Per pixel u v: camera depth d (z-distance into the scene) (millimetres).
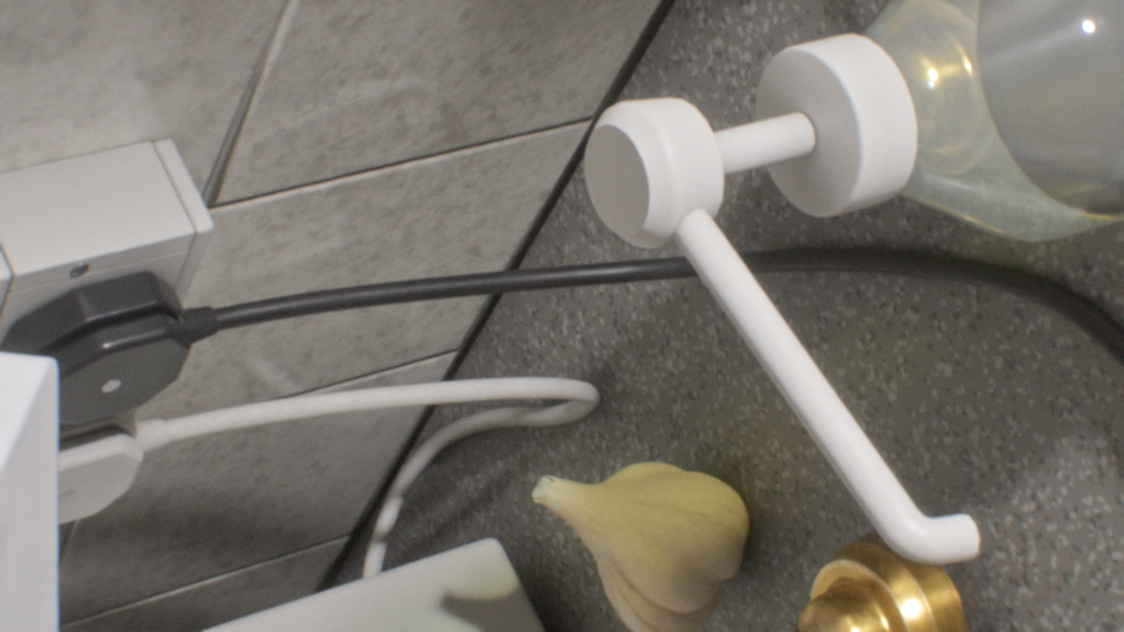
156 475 1010
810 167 539
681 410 928
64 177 777
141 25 741
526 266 993
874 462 487
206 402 974
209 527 1079
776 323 500
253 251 890
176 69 769
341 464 1089
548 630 1042
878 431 836
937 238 791
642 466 906
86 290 776
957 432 804
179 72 771
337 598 991
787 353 497
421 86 848
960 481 808
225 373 961
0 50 718
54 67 738
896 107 529
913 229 799
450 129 882
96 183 780
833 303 841
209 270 886
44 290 769
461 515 1081
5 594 99
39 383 102
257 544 1120
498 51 852
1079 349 750
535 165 936
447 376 1082
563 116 914
